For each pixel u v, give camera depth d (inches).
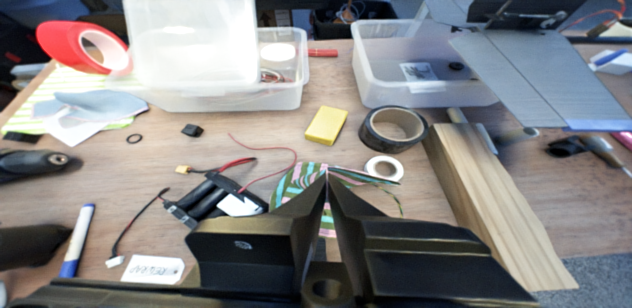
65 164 10.80
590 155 11.97
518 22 9.42
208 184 9.17
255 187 10.85
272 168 11.46
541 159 11.82
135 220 9.91
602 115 6.55
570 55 8.54
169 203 8.60
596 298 29.28
